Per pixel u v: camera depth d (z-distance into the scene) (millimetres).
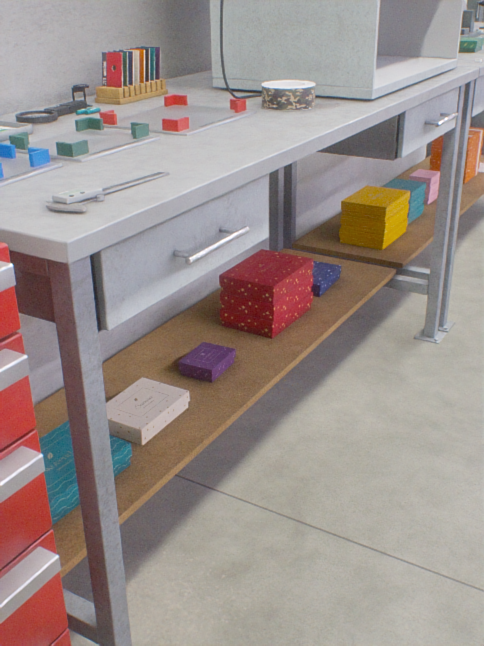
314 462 1992
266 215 1370
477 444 2054
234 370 1997
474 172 3741
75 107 1675
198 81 2091
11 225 952
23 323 1902
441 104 2122
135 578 1625
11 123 1489
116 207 1015
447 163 2362
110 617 1216
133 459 1645
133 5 2000
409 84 1924
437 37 2224
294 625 1503
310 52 1766
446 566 1643
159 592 1588
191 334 2196
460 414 2191
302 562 1661
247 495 1873
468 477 1924
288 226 2876
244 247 1326
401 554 1678
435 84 1973
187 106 1698
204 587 1599
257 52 1836
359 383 2361
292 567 1647
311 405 2248
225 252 1273
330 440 2082
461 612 1527
